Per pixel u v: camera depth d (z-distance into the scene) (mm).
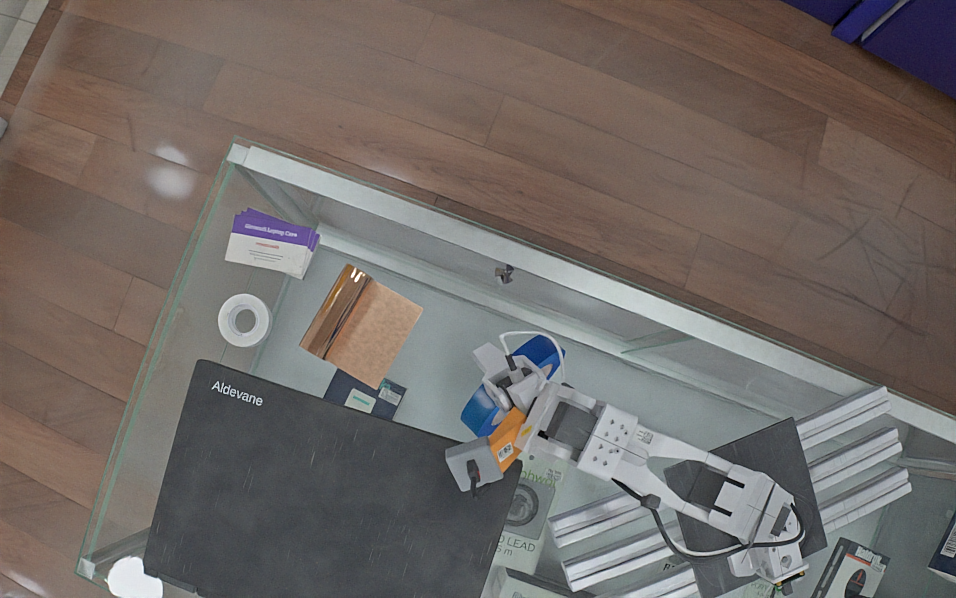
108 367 1780
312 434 828
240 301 854
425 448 827
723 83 1855
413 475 824
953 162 1839
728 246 1812
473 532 818
